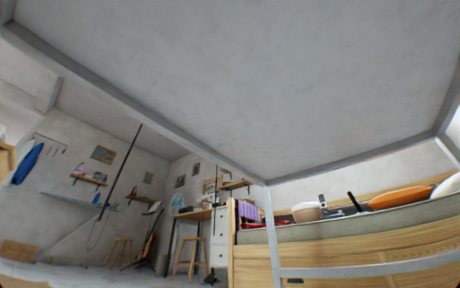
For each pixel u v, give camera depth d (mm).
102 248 2428
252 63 401
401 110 537
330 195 1670
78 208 2399
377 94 480
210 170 3137
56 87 2154
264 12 312
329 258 803
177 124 586
